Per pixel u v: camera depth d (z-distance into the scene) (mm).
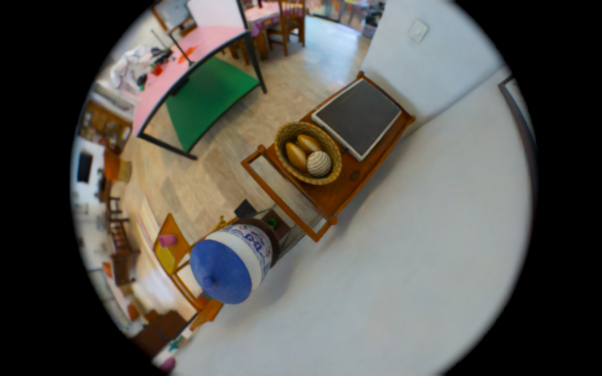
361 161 577
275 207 1295
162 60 528
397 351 55
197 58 536
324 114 550
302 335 196
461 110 265
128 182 1302
